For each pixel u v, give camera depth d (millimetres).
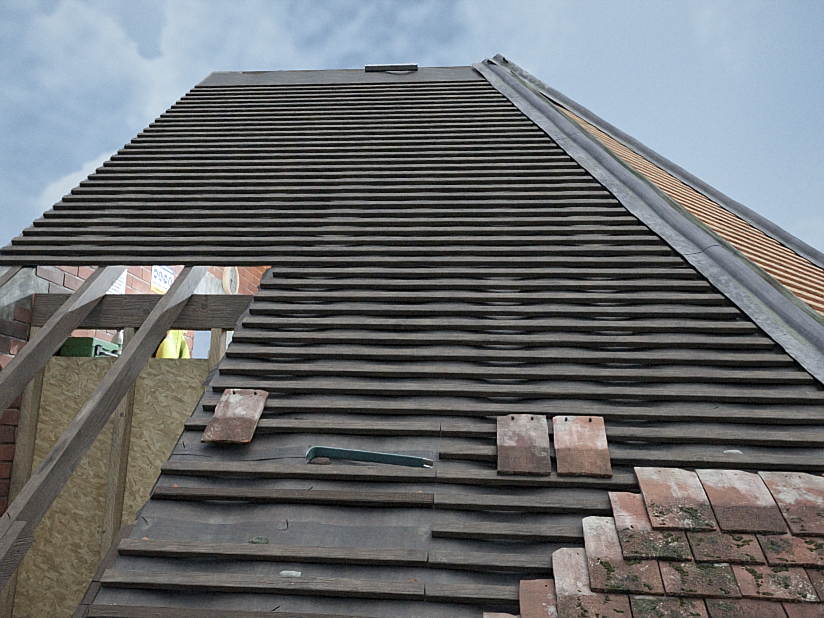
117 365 2800
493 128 4728
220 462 2294
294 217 3819
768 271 3417
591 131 4991
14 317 3355
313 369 2672
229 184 4196
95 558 3306
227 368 2703
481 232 3543
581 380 2589
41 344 2977
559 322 2848
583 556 1912
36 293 3493
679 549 1874
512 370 2611
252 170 4355
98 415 2623
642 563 1854
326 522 2113
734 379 2526
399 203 3839
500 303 3071
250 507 2185
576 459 2205
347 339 2832
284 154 4518
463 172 4146
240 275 6276
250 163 4442
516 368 2620
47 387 3479
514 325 2849
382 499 2133
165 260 3433
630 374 2561
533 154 4360
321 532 2083
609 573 1825
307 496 2158
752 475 2123
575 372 2584
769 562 1830
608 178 3960
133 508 3332
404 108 5206
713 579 1799
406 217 3774
